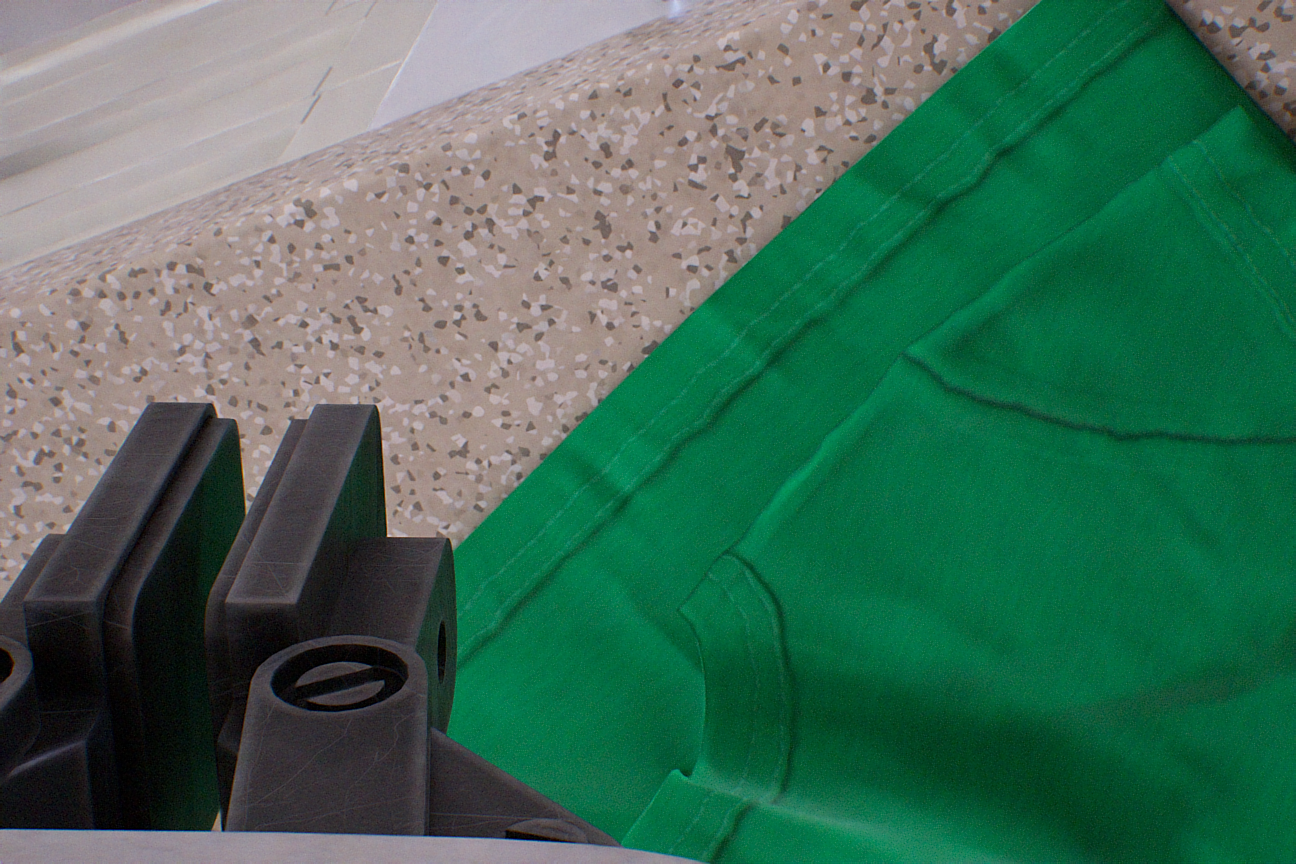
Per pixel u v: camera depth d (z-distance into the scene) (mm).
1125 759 467
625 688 470
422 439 451
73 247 475
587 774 478
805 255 430
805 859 483
